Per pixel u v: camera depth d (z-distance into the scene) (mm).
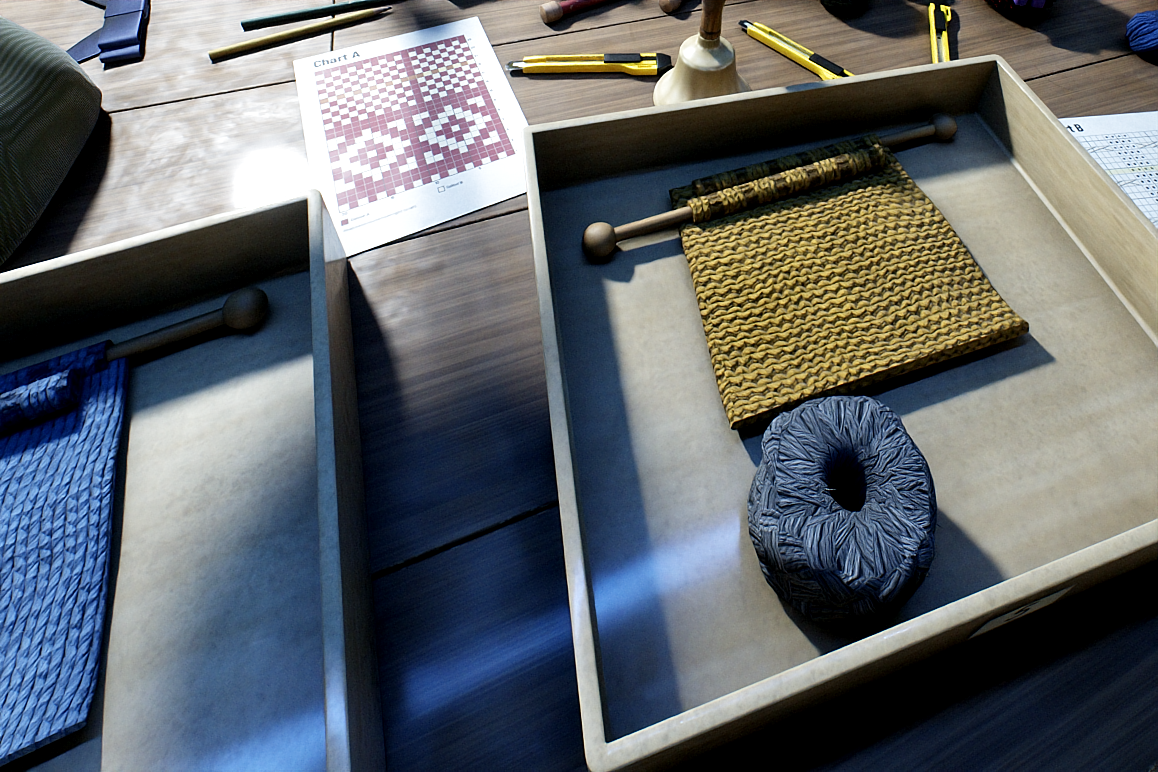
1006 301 451
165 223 452
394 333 409
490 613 313
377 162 503
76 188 467
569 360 397
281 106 539
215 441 351
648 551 330
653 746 240
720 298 420
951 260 456
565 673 300
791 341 405
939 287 441
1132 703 308
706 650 304
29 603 291
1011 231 495
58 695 271
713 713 248
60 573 298
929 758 289
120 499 329
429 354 401
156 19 606
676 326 419
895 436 330
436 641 304
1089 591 338
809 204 484
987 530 349
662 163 512
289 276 422
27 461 328
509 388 390
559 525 341
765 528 302
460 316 420
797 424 330
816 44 656
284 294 413
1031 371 416
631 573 323
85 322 383
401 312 419
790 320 415
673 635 307
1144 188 546
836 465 324
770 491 308
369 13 628
